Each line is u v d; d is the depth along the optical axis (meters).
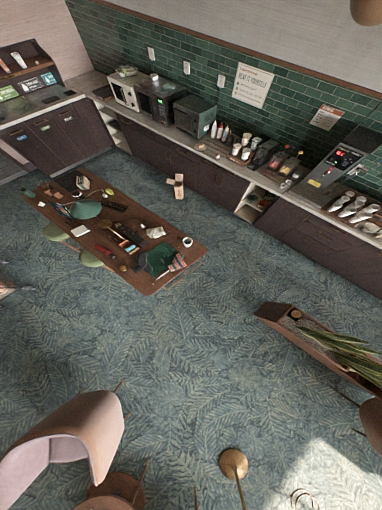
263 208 2.061
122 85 1.800
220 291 2.130
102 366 1.820
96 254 1.356
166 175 2.829
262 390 1.756
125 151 3.016
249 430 1.638
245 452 1.580
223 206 2.442
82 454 1.248
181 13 1.327
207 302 2.079
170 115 1.814
